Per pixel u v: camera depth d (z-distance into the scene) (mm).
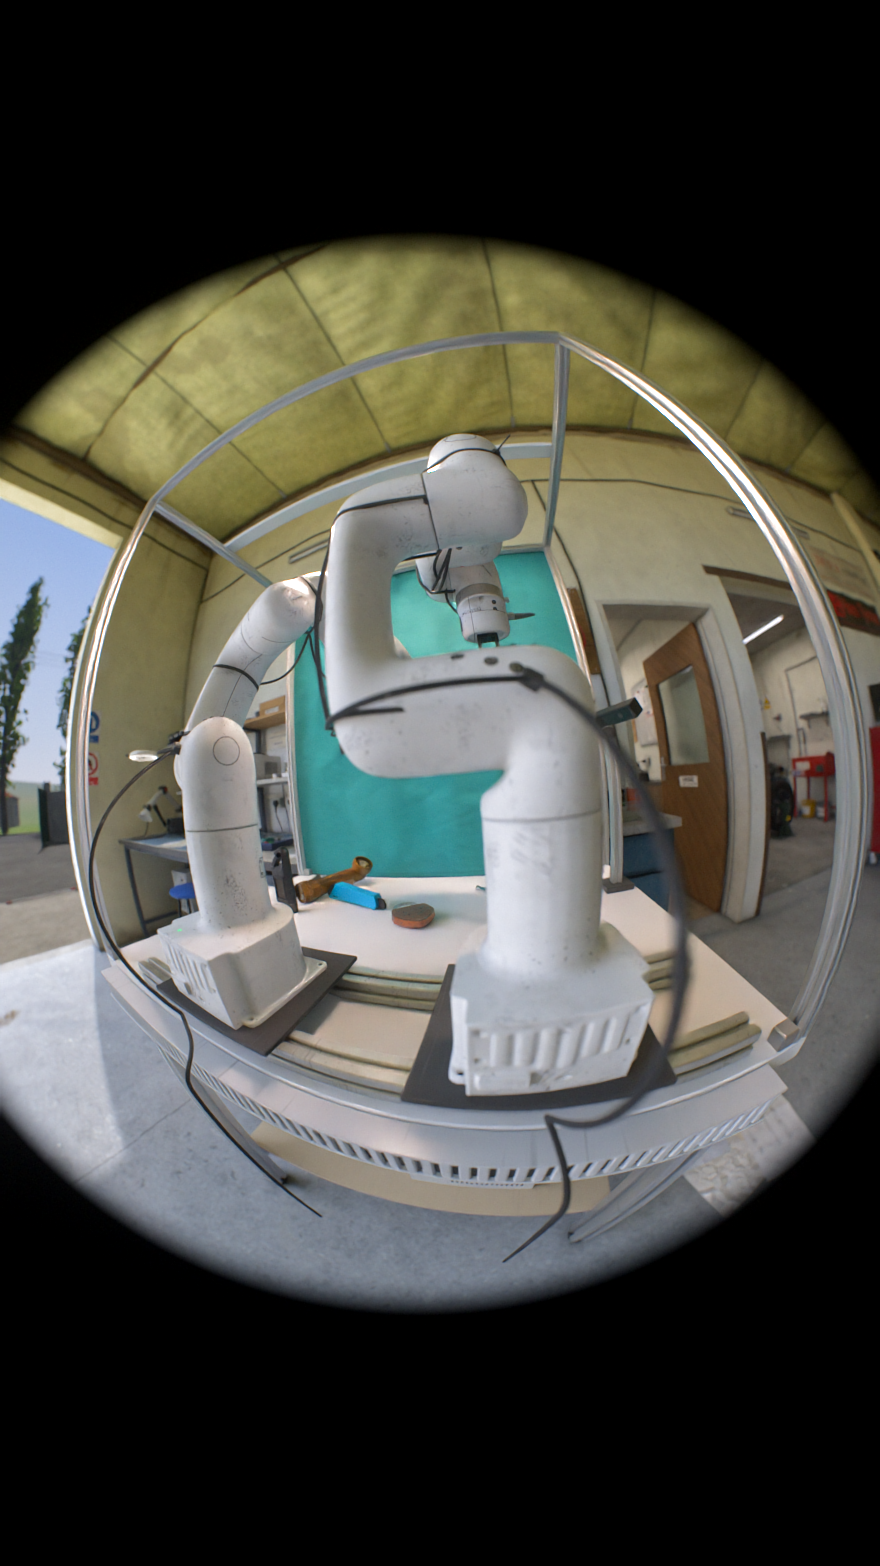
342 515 177
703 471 891
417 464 399
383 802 777
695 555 1079
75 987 666
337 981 263
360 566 178
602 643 1333
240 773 243
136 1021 175
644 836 778
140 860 1709
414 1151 86
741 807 1107
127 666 1642
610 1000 105
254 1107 116
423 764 178
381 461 1723
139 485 1036
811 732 1860
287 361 546
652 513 1146
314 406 1001
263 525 496
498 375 824
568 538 1355
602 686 1342
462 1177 73
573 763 144
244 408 826
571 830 144
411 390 981
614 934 167
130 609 1560
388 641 193
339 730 181
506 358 659
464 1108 103
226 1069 137
